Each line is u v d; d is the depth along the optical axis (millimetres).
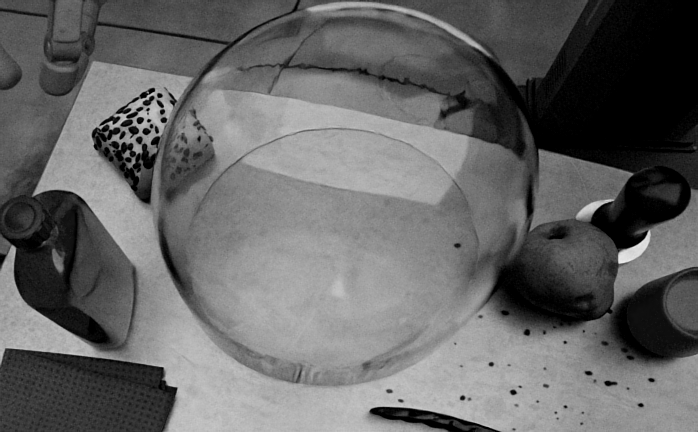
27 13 1688
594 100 939
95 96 647
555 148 1071
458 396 528
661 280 456
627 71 857
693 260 491
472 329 531
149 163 577
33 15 1688
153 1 1588
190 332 593
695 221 494
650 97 904
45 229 416
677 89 872
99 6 408
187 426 583
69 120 651
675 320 449
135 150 580
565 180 525
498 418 518
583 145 1053
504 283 529
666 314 441
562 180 525
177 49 1554
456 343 533
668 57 810
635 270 503
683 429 480
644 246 494
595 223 490
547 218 525
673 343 452
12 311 640
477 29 1375
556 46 1326
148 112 578
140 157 580
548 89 1010
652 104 920
